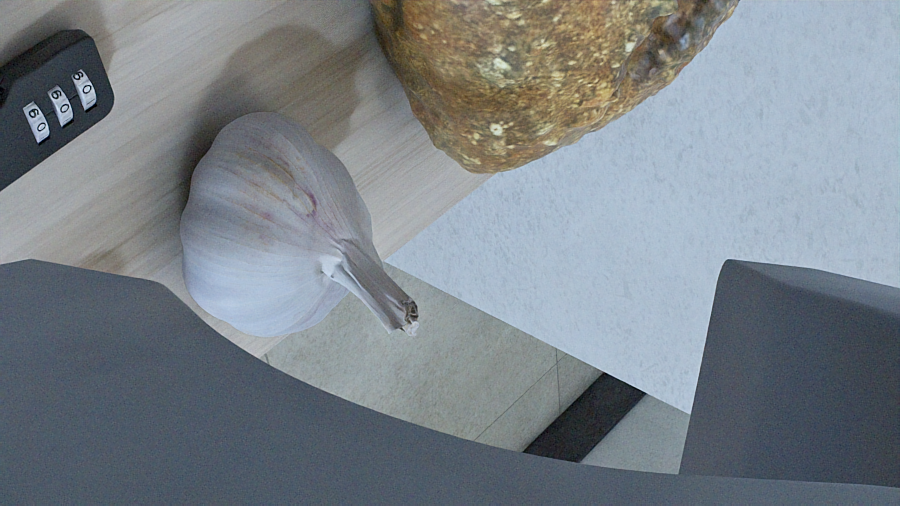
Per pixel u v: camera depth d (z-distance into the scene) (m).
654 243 0.703
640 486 0.069
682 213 0.674
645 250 0.712
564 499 0.067
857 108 0.555
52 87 0.275
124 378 0.078
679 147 0.648
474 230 0.816
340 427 0.072
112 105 0.291
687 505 0.068
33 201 0.297
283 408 0.074
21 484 0.062
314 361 1.765
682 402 0.766
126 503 0.061
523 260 0.798
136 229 0.326
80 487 0.063
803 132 0.585
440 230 0.843
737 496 0.069
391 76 0.381
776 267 0.142
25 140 0.275
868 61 0.537
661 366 0.761
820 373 0.119
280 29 0.339
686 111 0.631
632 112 0.658
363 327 1.823
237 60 0.331
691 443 0.155
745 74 0.590
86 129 0.287
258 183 0.306
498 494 0.067
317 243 0.314
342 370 1.823
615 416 2.387
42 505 0.060
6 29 0.273
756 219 0.639
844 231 0.601
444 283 0.876
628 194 0.696
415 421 2.025
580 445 2.341
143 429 0.070
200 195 0.314
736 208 0.644
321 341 1.760
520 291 0.819
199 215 0.312
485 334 2.087
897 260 0.588
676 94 0.629
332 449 0.070
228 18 0.323
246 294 0.313
